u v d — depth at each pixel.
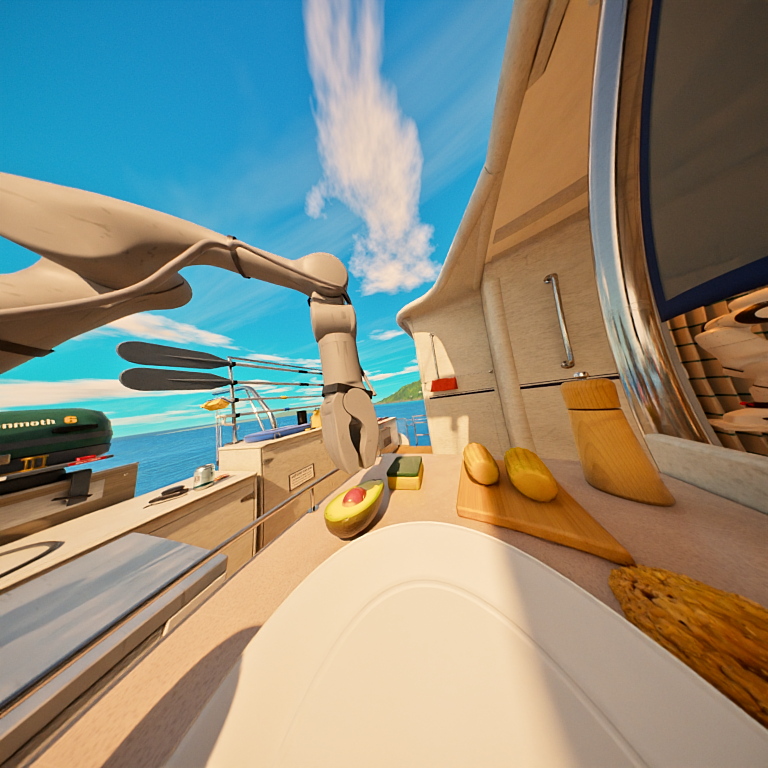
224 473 1.194
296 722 0.123
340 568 0.179
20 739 0.186
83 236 0.205
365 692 0.125
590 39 0.693
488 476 0.279
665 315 0.327
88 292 0.228
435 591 0.161
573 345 1.182
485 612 0.147
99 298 0.206
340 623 0.151
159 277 0.213
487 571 0.166
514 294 1.315
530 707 0.118
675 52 0.318
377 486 0.282
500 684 0.123
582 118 0.825
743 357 1.397
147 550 0.325
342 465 0.238
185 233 0.238
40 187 0.204
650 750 0.113
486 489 0.277
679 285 0.297
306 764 0.114
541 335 1.244
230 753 0.119
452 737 0.112
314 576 0.174
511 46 0.652
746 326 1.398
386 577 0.174
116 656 0.207
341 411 0.235
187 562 0.271
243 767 0.117
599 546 0.190
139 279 0.228
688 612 0.147
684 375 1.040
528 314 1.277
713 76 0.279
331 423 0.243
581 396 0.286
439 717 0.116
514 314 1.311
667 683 0.121
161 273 0.212
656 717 0.116
